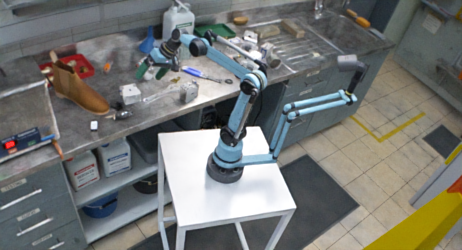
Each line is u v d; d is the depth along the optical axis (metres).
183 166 1.417
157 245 2.078
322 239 2.384
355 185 2.771
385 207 2.704
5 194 1.207
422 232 1.577
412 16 3.867
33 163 1.198
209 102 1.634
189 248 2.115
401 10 3.569
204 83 1.690
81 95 1.368
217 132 1.578
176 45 1.184
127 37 1.727
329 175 2.767
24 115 1.092
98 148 1.618
